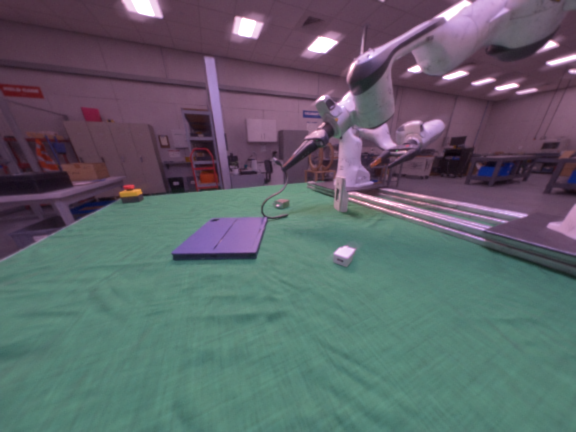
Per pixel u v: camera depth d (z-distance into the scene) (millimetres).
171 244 465
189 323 246
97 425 155
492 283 311
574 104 7719
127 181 4563
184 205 821
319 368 192
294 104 5924
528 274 331
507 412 159
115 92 4297
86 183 2169
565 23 3811
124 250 440
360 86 446
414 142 769
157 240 488
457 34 437
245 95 5318
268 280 327
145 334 232
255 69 5200
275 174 5856
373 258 389
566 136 8000
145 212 730
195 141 4027
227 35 3965
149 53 4298
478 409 161
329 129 564
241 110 5406
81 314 264
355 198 800
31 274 356
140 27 3682
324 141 524
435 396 169
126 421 157
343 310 262
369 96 459
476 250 413
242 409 163
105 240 494
